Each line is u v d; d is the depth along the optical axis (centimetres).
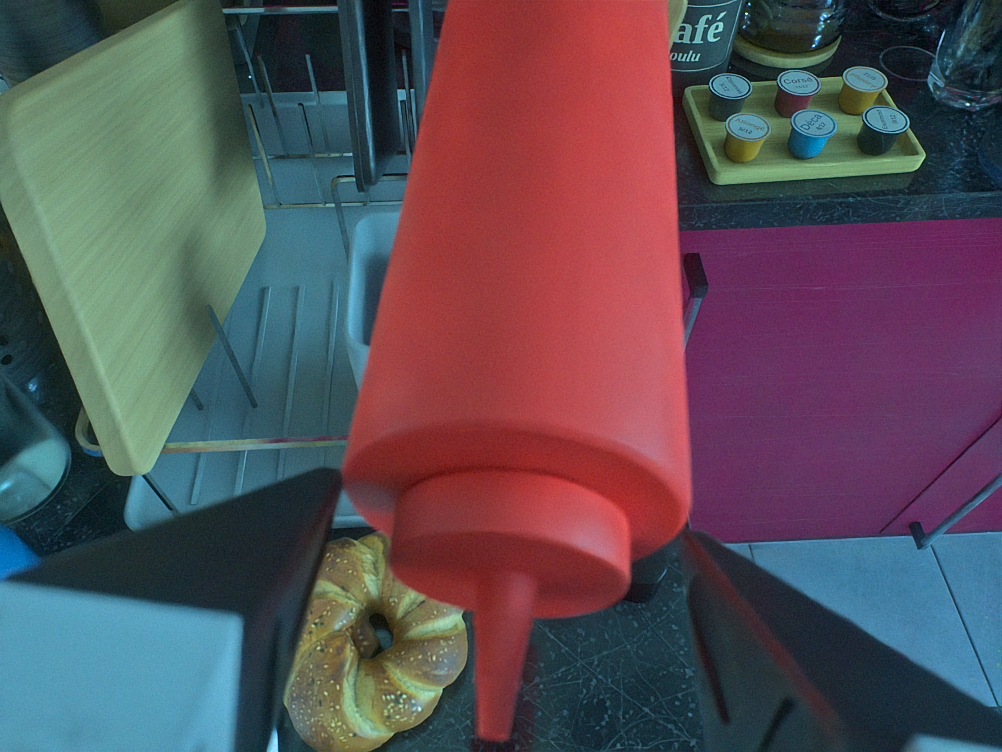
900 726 8.0
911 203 62.8
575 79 13.8
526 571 11.0
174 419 39.2
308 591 10.9
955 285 74.8
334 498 11.5
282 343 53.2
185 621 6.1
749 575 11.5
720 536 123.9
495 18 15.2
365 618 41.3
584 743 39.1
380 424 10.7
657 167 13.9
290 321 54.4
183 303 41.2
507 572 11.0
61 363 52.8
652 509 11.3
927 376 87.9
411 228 13.1
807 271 71.9
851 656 9.4
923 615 134.6
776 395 89.6
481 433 10.0
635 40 15.3
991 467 108.0
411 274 12.2
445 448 10.4
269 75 71.7
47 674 5.4
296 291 56.0
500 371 10.2
